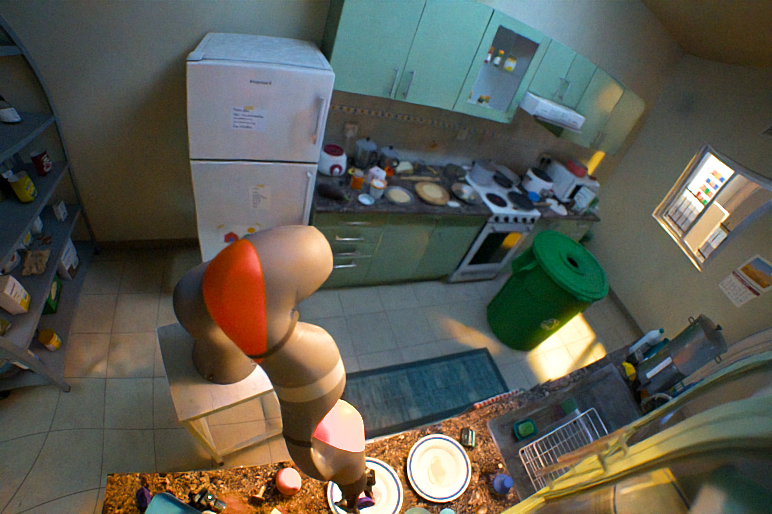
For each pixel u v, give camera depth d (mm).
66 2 1014
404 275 2599
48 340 1298
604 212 3638
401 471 951
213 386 959
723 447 203
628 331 3200
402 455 992
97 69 1253
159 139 1731
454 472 982
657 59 2288
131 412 1445
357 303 2495
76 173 1611
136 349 1714
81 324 1651
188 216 2219
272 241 458
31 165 1368
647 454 290
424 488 911
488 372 2355
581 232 3057
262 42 1372
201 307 721
